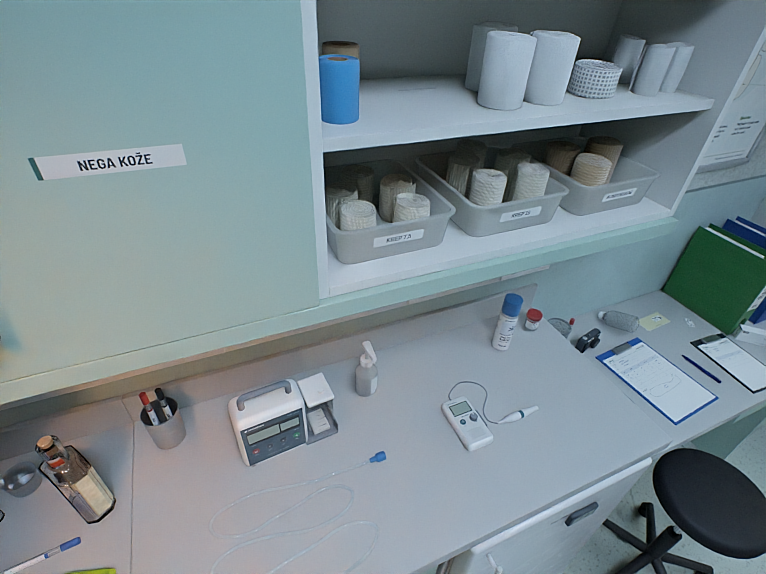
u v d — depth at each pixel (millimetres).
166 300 529
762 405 1535
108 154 412
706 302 1649
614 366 1449
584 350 1479
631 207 914
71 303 482
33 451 963
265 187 496
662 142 899
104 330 518
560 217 863
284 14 404
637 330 1605
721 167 1437
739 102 1288
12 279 442
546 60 661
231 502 896
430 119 611
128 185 435
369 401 1114
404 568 816
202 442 1000
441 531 871
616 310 1692
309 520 876
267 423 883
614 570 1637
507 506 918
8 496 884
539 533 1030
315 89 472
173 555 814
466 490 941
